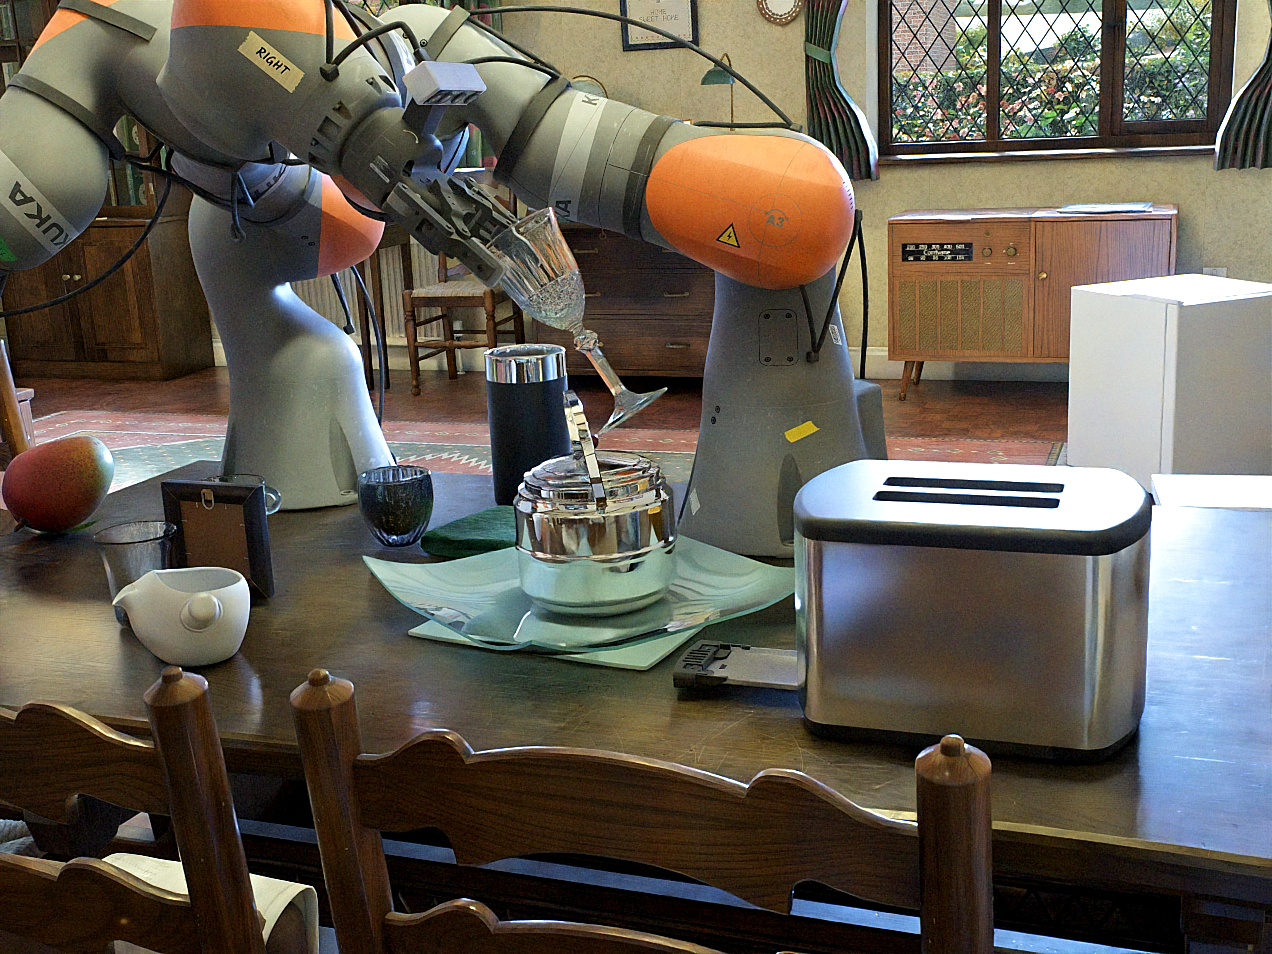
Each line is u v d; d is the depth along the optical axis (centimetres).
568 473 142.8
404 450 559.8
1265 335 446.3
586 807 77.2
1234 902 98.6
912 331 596.0
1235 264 595.0
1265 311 444.4
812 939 145.6
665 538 144.8
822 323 168.0
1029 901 157.4
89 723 87.2
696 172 155.9
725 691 128.4
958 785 70.3
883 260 640.7
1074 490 118.3
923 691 114.4
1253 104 568.4
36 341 748.7
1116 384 463.1
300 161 136.0
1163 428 445.6
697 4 640.6
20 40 720.2
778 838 74.6
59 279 734.8
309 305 730.1
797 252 155.1
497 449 186.1
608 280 630.6
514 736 121.5
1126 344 456.3
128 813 193.1
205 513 159.2
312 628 148.8
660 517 143.8
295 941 105.6
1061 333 576.8
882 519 113.0
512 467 185.3
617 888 152.4
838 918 145.1
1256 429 452.7
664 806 75.6
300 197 178.1
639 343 632.8
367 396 200.2
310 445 192.2
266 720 127.2
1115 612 109.4
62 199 146.5
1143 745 114.6
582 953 81.1
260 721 127.0
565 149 159.8
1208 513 172.3
